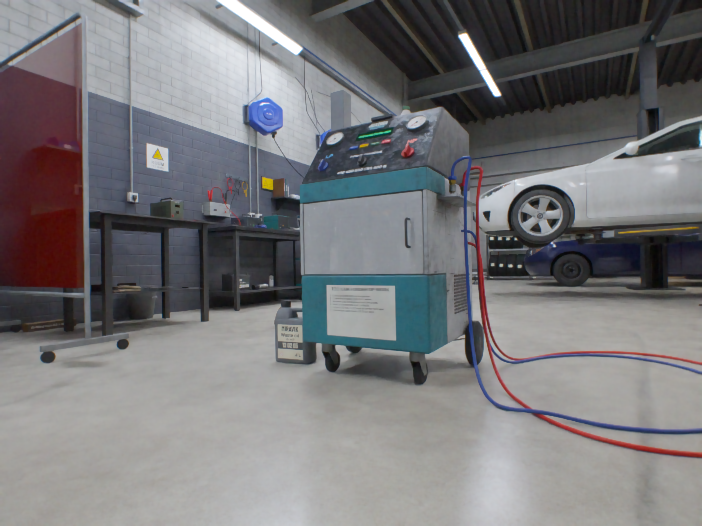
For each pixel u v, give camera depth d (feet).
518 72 28.851
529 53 28.391
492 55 29.475
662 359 6.179
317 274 5.923
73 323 10.226
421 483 2.806
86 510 2.545
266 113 17.345
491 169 42.814
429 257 4.766
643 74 21.513
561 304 14.564
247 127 17.521
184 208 14.745
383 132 5.569
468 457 3.171
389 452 3.282
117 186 12.667
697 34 23.731
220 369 6.076
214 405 4.481
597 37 26.401
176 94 14.533
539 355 6.447
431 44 28.405
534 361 6.222
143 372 5.968
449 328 5.371
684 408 4.114
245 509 2.536
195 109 15.225
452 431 3.672
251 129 17.725
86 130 7.198
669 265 22.888
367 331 5.144
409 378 5.420
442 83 31.647
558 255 26.414
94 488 2.803
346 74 24.721
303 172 20.867
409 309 4.858
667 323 9.702
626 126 36.806
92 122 12.054
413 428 3.757
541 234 16.272
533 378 5.307
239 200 17.053
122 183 12.804
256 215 17.782
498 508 2.499
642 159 14.989
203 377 5.644
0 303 10.093
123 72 12.883
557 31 27.022
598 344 7.402
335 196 5.378
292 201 19.526
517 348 7.195
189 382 5.405
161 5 14.068
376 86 28.160
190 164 14.997
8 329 10.223
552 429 3.670
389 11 24.632
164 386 5.238
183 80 14.793
